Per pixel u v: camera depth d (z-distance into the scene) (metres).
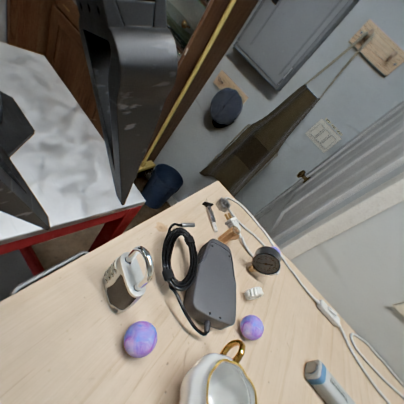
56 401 0.198
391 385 0.508
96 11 0.071
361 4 1.054
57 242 1.288
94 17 0.075
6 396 0.186
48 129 0.445
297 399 0.345
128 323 0.267
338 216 0.483
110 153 0.111
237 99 1.346
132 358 0.248
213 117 1.449
